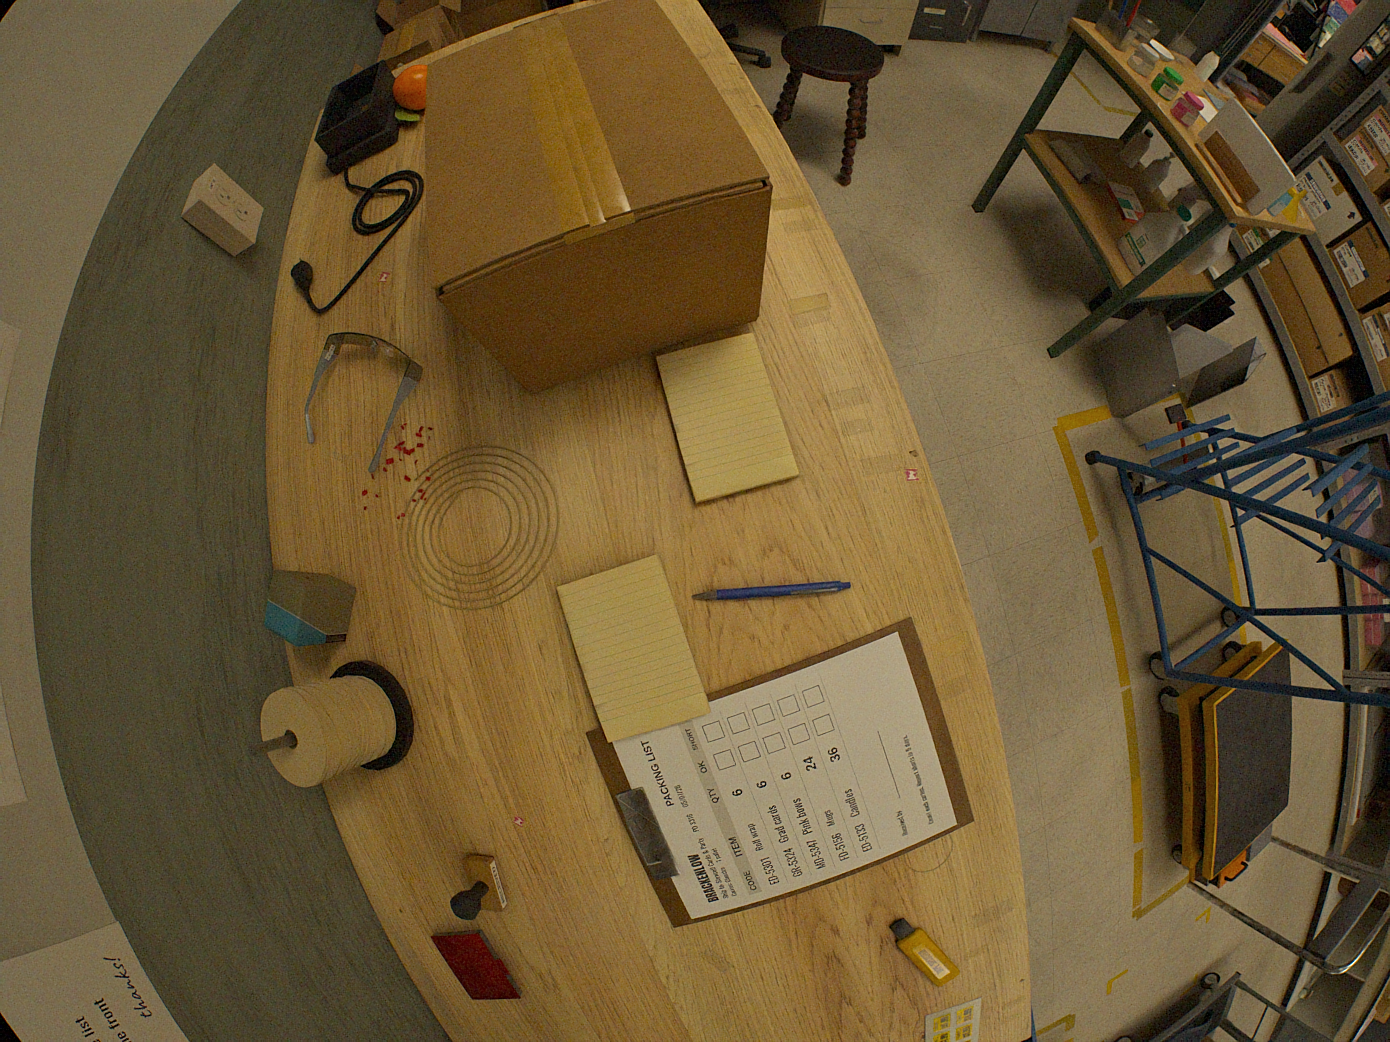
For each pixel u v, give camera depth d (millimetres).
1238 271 914
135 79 156
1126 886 1170
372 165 545
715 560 459
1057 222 1517
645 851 413
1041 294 1468
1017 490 1374
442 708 441
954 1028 374
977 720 435
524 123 308
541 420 480
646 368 486
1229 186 578
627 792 422
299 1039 196
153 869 171
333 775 336
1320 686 1229
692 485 459
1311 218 959
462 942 391
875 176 1537
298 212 539
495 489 471
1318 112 656
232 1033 135
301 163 558
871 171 1540
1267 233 1243
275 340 505
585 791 430
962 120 1593
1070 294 1470
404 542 465
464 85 321
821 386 481
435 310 501
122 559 250
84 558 205
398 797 427
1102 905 1164
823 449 472
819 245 504
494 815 426
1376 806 933
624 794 422
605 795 430
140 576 270
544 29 331
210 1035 112
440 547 462
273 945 249
